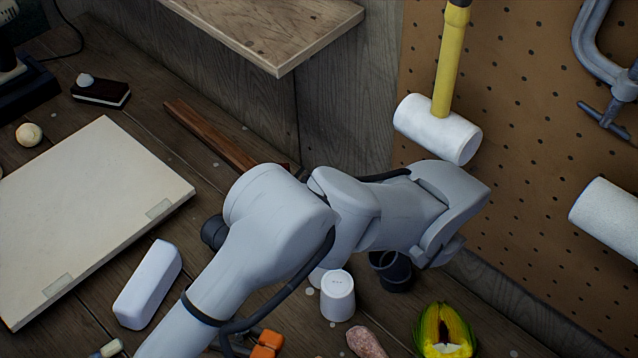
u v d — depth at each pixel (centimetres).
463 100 81.6
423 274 112.9
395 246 61.8
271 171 50.2
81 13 179.3
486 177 86.8
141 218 116.7
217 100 144.8
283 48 83.8
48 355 106.5
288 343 105.5
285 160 132.8
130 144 129.6
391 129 101.3
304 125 121.4
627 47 61.1
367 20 90.7
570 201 77.9
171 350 48.1
